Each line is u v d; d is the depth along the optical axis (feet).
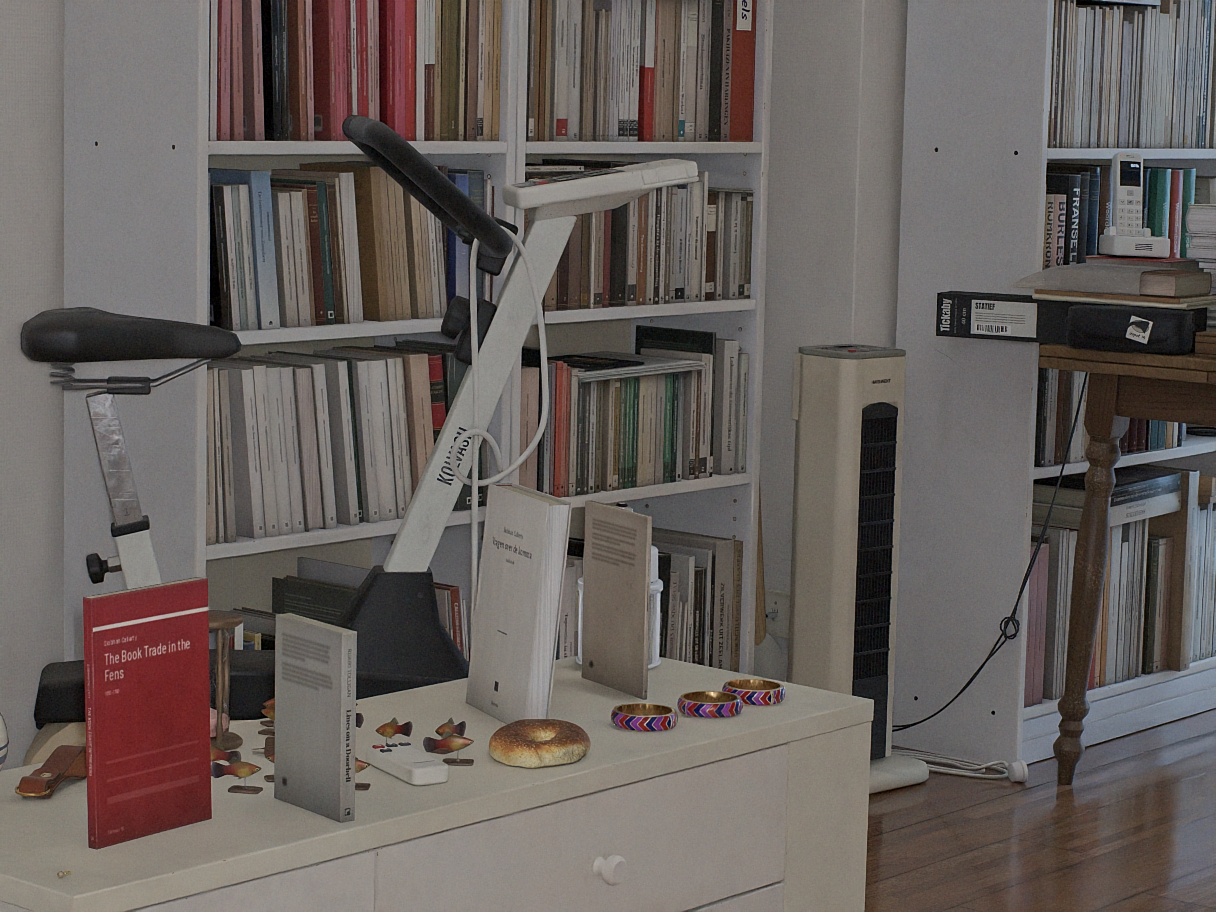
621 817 9.233
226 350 11.972
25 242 12.934
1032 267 15.676
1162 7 16.547
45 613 13.233
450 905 8.657
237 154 12.538
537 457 14.284
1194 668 17.458
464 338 12.120
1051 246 15.814
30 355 11.643
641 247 14.721
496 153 13.781
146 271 12.649
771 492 16.599
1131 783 15.748
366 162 13.683
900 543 16.402
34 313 13.012
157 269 12.599
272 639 13.350
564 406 14.393
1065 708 15.579
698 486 15.227
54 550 13.236
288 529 13.056
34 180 12.937
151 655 8.120
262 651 12.369
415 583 12.178
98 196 12.823
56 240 13.065
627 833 9.264
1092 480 15.388
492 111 13.787
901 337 16.281
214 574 13.869
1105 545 15.444
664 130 14.769
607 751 9.338
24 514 13.084
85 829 8.208
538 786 8.899
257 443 12.869
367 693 12.093
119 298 12.784
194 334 11.928
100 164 12.797
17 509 13.051
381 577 12.157
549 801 8.946
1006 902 13.358
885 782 15.384
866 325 16.223
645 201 14.708
